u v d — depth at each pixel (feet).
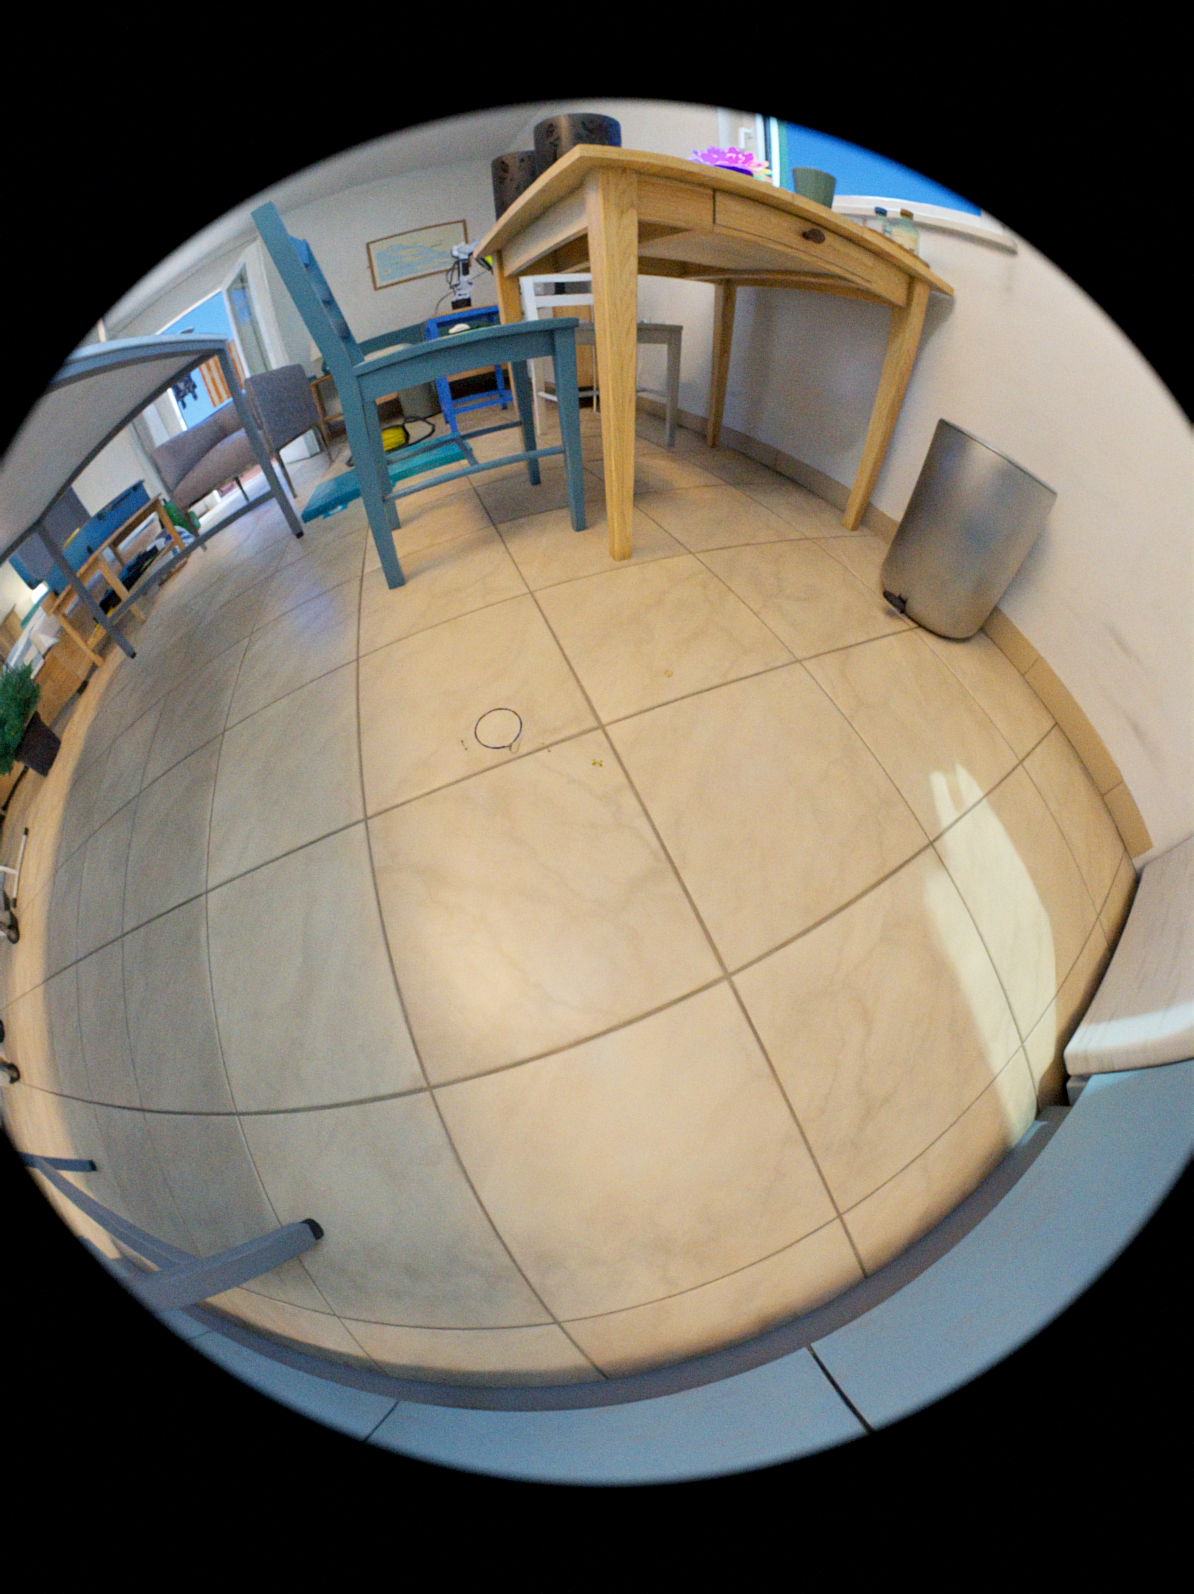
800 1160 0.906
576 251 1.176
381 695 1.865
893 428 1.747
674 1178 0.920
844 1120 0.955
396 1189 0.867
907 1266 0.498
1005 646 1.953
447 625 2.088
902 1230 0.654
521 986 1.245
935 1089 0.941
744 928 1.308
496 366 4.480
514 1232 0.818
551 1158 0.967
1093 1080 0.495
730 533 2.501
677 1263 0.743
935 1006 1.097
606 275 0.782
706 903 1.356
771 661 1.876
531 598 2.157
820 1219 0.770
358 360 1.437
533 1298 0.661
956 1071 0.956
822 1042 1.101
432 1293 0.628
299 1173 0.830
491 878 1.421
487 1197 0.885
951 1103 0.896
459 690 1.844
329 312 0.968
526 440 2.627
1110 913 1.080
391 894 1.395
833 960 1.230
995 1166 0.676
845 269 0.664
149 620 3.146
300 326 3.560
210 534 2.434
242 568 3.086
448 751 1.682
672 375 2.790
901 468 2.048
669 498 2.799
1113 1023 0.567
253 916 1.336
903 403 1.624
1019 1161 0.588
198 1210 0.532
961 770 1.559
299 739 1.770
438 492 3.180
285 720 1.843
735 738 1.665
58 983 0.900
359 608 2.281
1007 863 1.322
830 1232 0.731
